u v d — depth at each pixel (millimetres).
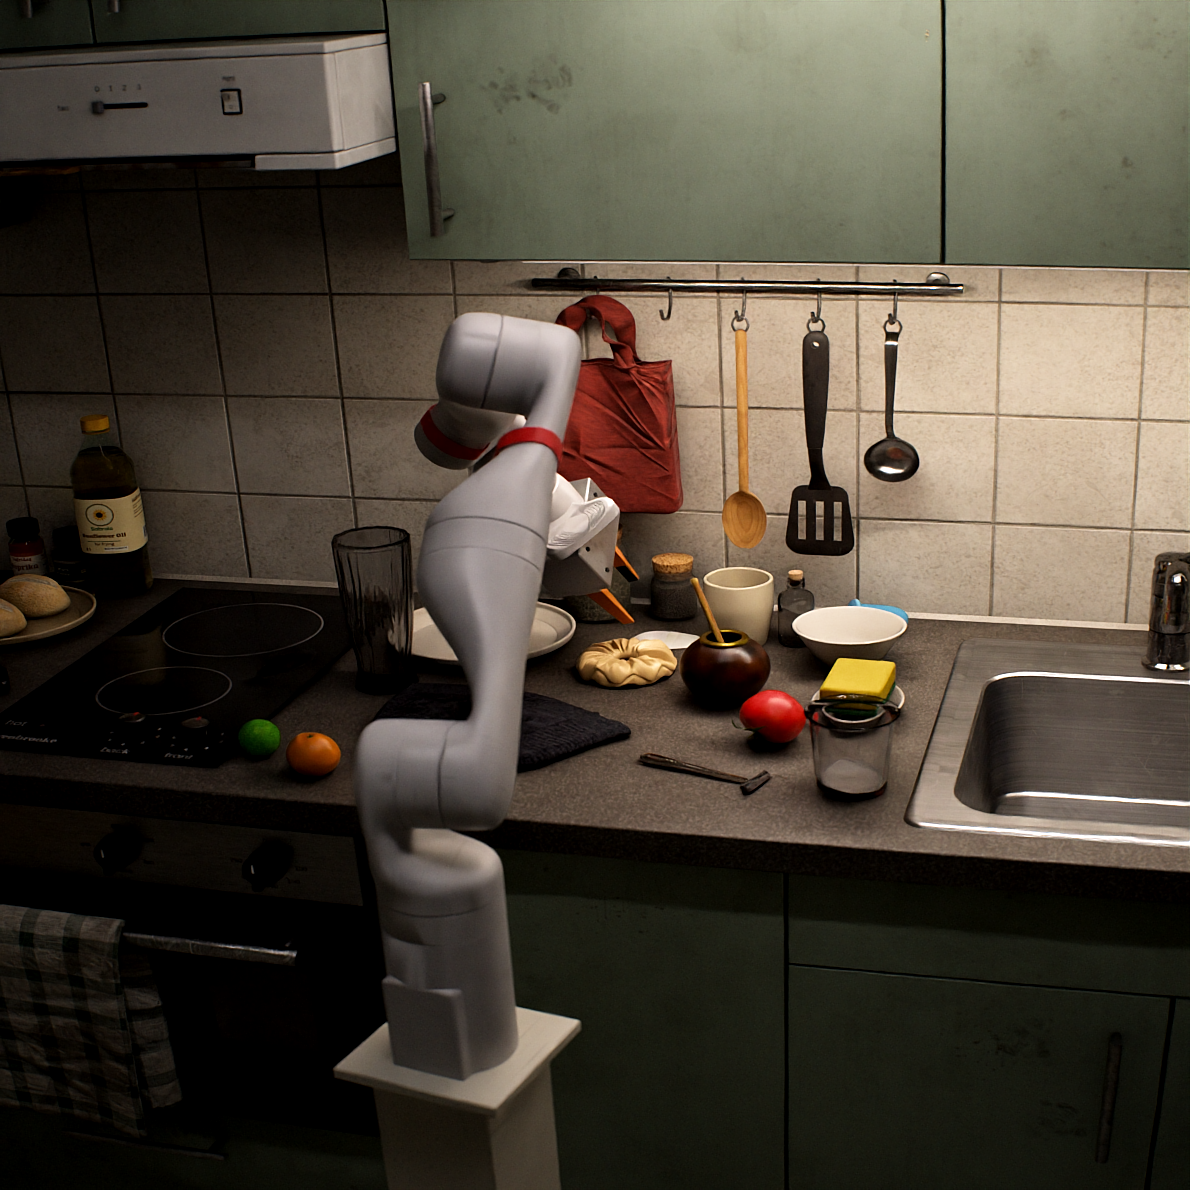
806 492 2163
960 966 1766
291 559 2429
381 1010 1986
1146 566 2139
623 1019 1897
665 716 1990
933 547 2197
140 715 1976
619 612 2085
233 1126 2113
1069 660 2084
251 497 2404
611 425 2176
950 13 1629
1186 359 2024
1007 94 1647
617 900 1833
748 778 1838
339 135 1692
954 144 1679
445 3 1740
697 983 1853
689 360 2173
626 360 2121
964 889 1728
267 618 2308
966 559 2193
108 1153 2190
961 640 2161
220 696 2076
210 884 1926
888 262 1743
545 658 2161
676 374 2185
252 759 1925
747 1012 1853
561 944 1874
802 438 2180
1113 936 1710
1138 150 1639
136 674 2148
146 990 1981
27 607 2327
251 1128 2106
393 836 1374
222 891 1947
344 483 2360
